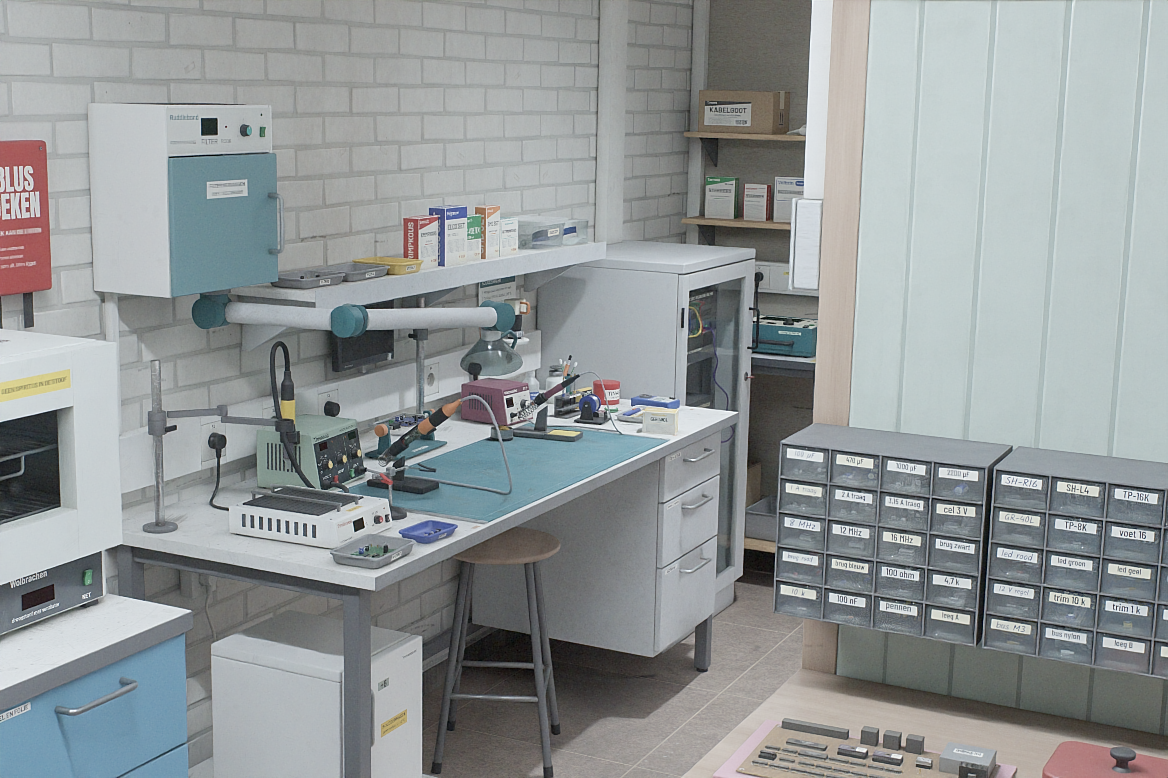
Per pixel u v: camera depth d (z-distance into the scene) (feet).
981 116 7.276
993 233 7.333
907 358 7.599
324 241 13.337
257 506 11.102
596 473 13.124
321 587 10.579
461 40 14.906
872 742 7.036
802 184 18.990
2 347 8.445
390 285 12.737
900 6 7.357
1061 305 7.247
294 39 12.714
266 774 11.278
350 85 13.442
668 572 14.809
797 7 19.071
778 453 20.051
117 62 11.007
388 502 11.394
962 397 7.512
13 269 10.167
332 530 10.793
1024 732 7.311
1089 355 7.227
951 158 7.364
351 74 13.430
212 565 10.965
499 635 16.649
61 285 10.758
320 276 12.528
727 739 7.160
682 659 16.531
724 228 19.909
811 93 7.672
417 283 13.085
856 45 7.471
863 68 7.473
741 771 6.752
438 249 13.751
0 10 10.058
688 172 19.847
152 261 10.724
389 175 14.081
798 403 19.832
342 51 13.290
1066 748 6.479
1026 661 7.569
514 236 14.853
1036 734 7.291
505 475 12.969
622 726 14.768
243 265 11.290
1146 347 7.113
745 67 19.469
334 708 10.918
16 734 7.881
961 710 7.555
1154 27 6.897
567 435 14.266
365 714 10.636
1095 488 6.800
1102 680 7.424
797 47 19.145
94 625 8.664
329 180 13.304
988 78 7.238
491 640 16.506
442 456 13.580
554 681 15.845
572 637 15.198
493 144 15.619
